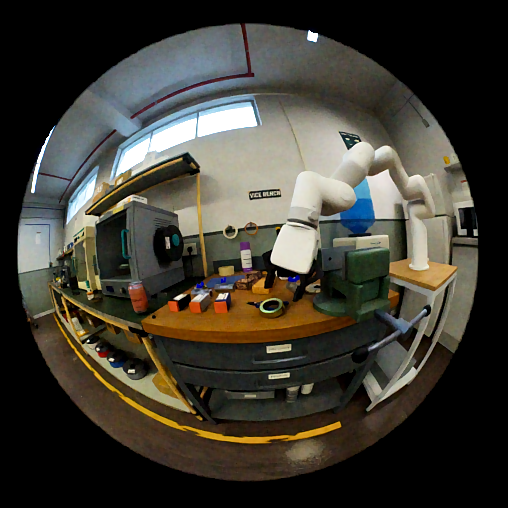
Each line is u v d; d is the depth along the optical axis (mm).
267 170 986
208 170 1021
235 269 1003
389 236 919
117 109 478
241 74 626
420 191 208
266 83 811
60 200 1056
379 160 282
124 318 335
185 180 1042
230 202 1026
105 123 588
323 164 940
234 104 1021
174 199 1060
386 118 597
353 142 878
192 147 1017
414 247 323
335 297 314
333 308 273
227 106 1042
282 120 931
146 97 611
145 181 900
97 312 347
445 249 280
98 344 609
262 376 300
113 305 431
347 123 855
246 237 1033
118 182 828
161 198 1070
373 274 185
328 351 281
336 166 930
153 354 337
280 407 403
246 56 351
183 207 1058
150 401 416
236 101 997
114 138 978
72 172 855
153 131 1111
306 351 272
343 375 586
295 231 302
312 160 947
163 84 531
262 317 327
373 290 198
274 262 331
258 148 976
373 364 417
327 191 270
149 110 854
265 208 1008
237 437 267
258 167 990
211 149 1006
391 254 927
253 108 1003
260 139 968
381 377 295
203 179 1030
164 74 381
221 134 989
